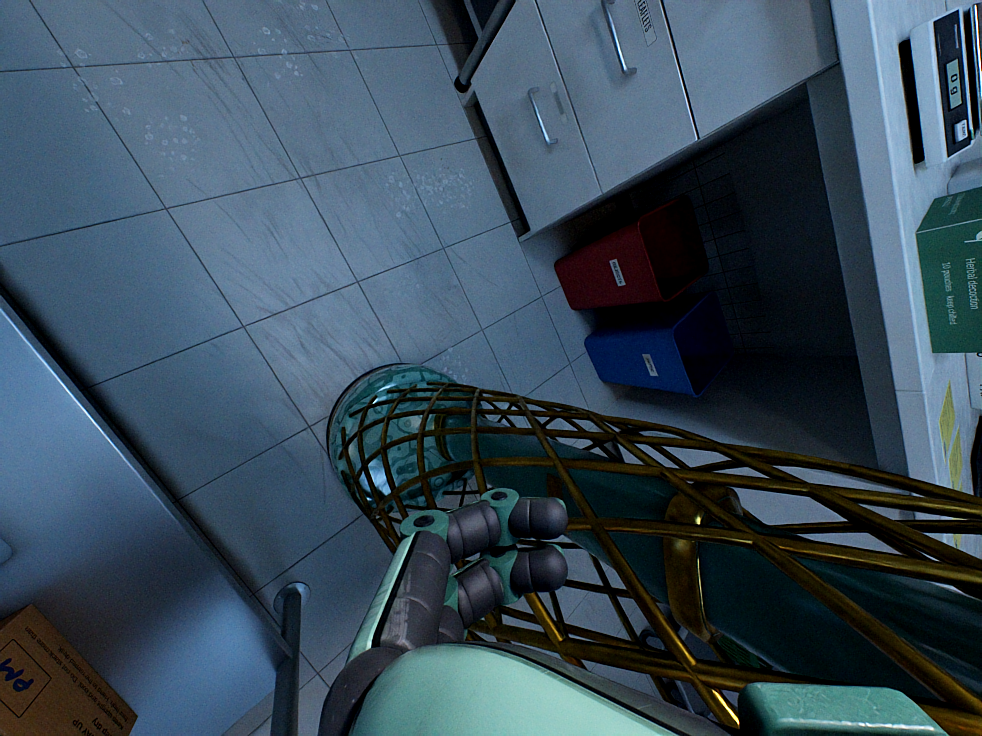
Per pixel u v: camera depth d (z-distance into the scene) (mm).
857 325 622
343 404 797
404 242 1003
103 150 691
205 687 590
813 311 1097
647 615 167
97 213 686
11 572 484
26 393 493
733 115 585
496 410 484
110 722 505
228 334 790
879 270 526
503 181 1183
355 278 934
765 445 899
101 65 692
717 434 1013
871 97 454
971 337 536
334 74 912
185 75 757
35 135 645
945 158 499
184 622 577
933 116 488
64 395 511
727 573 265
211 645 595
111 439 538
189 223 757
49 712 444
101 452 530
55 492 506
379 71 972
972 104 512
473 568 93
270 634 639
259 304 821
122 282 702
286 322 849
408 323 1006
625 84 691
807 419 918
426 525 88
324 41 901
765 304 1194
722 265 1268
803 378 1075
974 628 175
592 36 696
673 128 663
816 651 220
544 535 93
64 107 665
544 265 1271
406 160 1009
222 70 790
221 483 780
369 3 961
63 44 665
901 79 494
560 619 402
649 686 1554
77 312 670
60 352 658
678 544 289
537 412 454
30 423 494
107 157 694
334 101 911
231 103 798
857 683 204
